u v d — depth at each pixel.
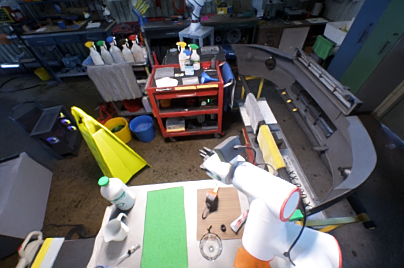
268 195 0.346
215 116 2.137
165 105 1.820
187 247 0.683
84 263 0.962
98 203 1.663
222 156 0.414
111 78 1.816
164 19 2.904
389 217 1.458
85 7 2.840
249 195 0.388
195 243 0.691
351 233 1.392
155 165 1.928
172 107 1.841
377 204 1.533
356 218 0.905
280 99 2.632
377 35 1.721
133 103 2.257
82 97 2.936
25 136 2.350
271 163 1.179
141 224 0.750
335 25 2.493
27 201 1.476
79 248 1.013
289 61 1.495
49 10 2.837
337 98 0.985
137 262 0.658
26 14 2.818
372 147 0.771
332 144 1.086
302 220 0.878
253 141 1.711
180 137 2.198
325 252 0.334
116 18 3.003
